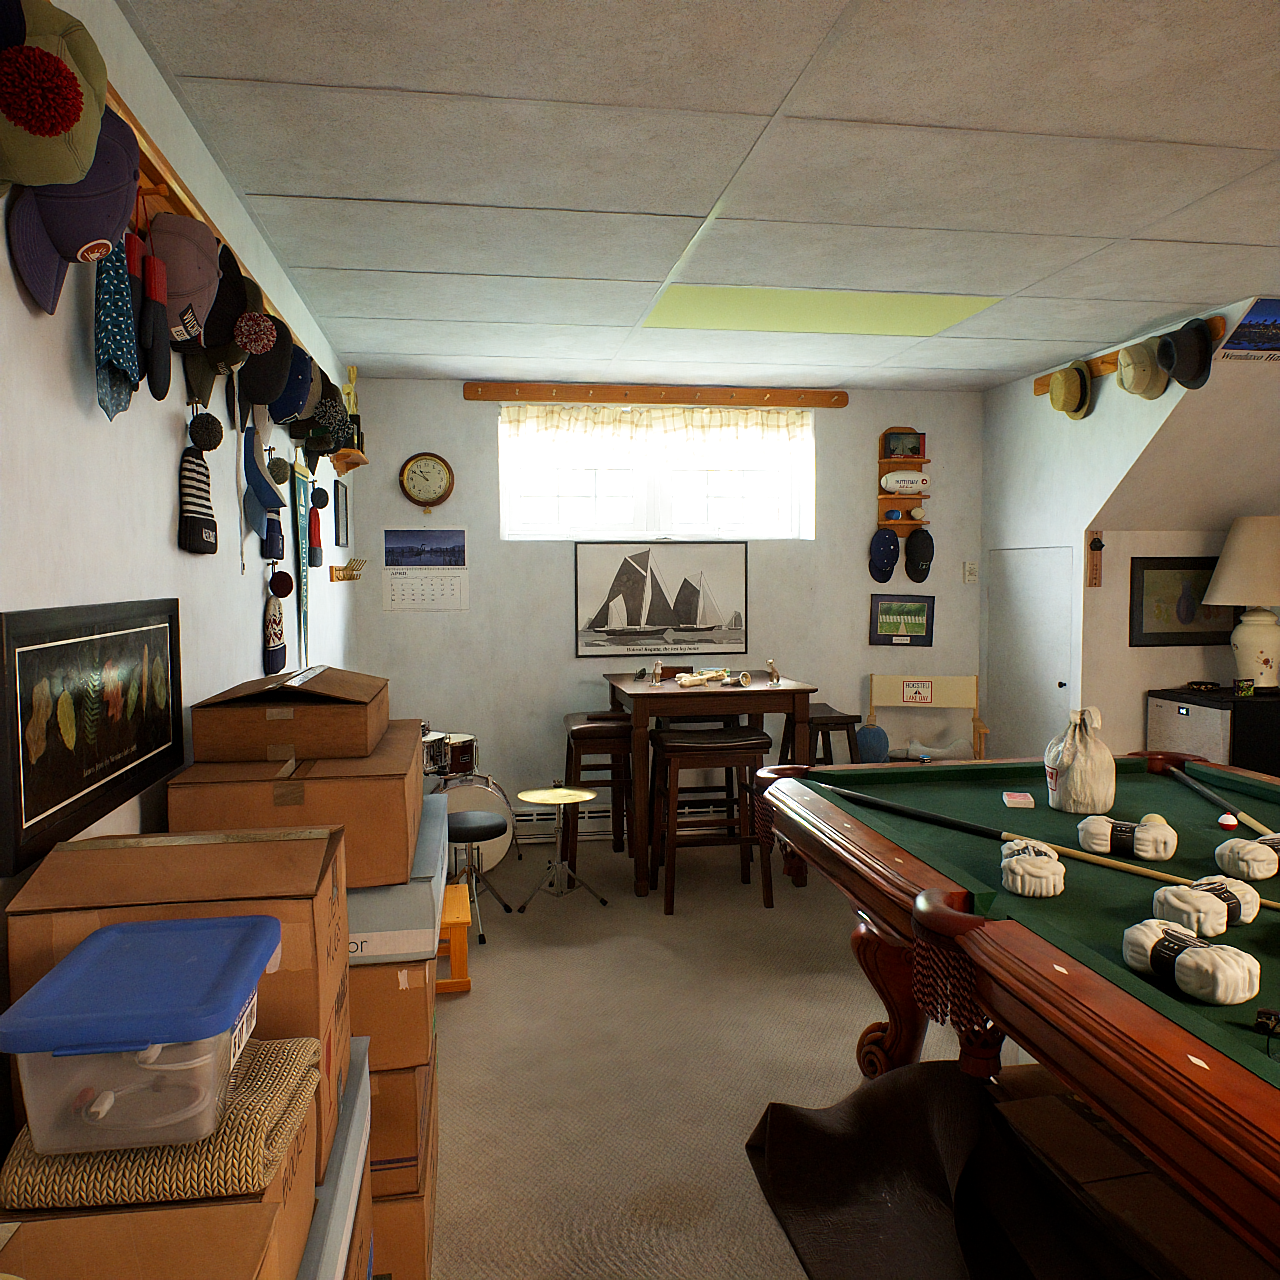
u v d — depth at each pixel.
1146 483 4.300
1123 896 1.902
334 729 1.869
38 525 1.332
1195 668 4.660
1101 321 3.873
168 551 1.902
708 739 4.099
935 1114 2.285
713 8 1.699
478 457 4.993
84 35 1.133
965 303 3.597
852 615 5.358
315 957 1.165
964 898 1.810
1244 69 1.920
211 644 2.203
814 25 1.754
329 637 4.018
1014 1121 2.134
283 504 2.596
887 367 4.715
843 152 2.287
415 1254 1.825
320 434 3.226
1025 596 5.019
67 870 1.186
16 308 1.278
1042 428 4.844
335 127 2.143
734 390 5.162
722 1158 2.377
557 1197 2.233
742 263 3.110
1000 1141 2.147
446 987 3.325
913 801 2.692
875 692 5.273
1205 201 2.611
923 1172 2.273
